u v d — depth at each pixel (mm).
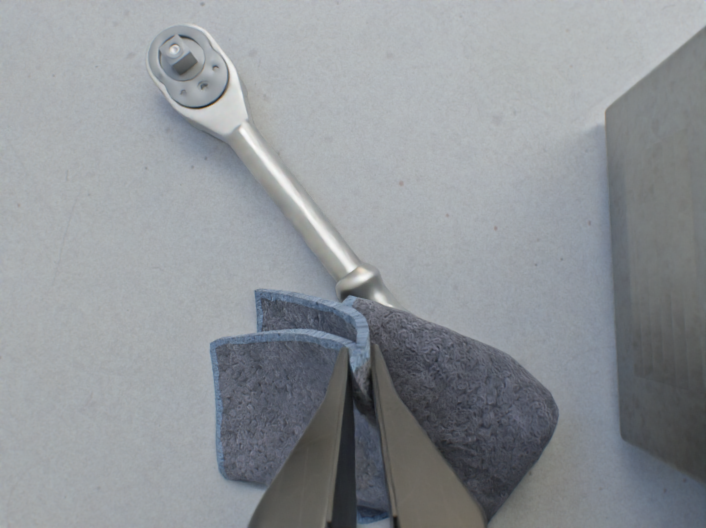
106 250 255
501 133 258
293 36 264
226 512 243
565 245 252
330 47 264
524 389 204
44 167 260
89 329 252
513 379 206
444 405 204
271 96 262
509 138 258
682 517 240
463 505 116
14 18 268
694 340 178
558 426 244
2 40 267
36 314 253
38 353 251
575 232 253
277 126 260
